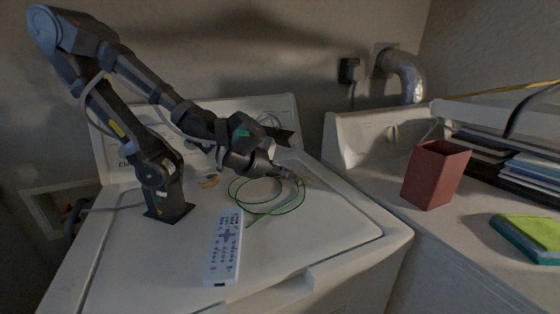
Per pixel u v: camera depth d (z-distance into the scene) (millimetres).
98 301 337
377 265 474
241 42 807
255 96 845
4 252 683
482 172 648
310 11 862
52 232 804
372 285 506
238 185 640
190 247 432
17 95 626
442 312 471
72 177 761
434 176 486
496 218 489
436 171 480
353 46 1003
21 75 613
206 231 471
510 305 359
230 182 656
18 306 695
